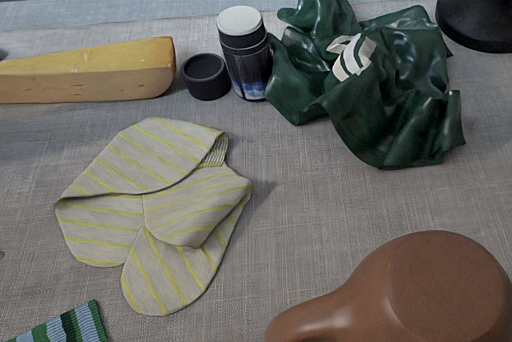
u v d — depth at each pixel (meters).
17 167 0.399
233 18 0.388
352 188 0.391
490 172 0.402
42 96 0.433
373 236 0.366
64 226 0.365
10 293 0.336
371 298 0.202
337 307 0.216
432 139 0.405
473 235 0.367
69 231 0.362
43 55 0.422
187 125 0.411
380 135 0.402
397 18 0.469
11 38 0.493
